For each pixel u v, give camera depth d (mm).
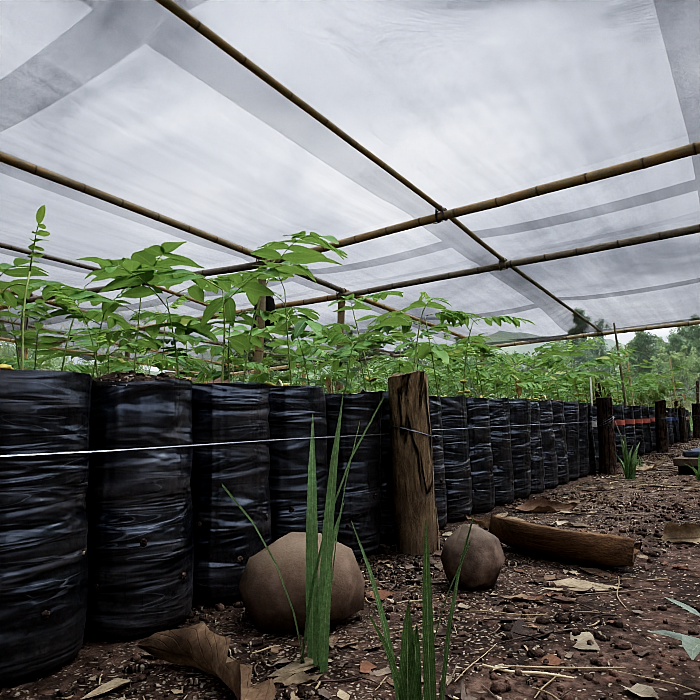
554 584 511
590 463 1515
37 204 4904
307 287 7653
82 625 380
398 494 658
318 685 327
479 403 946
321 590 355
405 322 697
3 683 340
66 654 363
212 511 488
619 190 4758
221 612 461
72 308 530
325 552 355
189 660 353
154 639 366
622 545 549
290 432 568
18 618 343
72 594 369
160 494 429
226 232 5715
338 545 446
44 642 350
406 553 655
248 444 507
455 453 859
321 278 7391
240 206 4970
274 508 560
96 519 416
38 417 361
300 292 7840
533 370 1191
